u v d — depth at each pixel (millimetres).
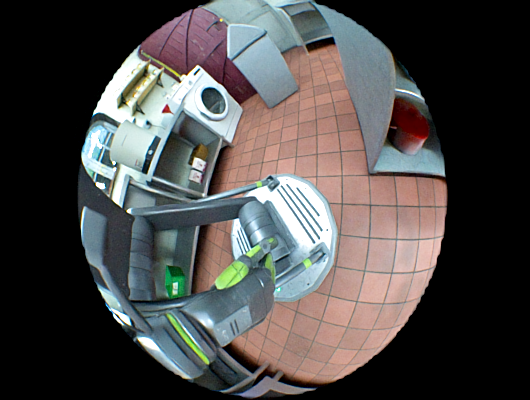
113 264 102
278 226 414
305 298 505
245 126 1310
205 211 368
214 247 1059
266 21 948
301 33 1013
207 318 67
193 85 875
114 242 128
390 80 88
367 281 359
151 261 218
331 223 344
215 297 84
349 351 233
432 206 195
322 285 481
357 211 481
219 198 415
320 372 229
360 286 372
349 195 523
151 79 685
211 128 1061
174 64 869
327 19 165
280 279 259
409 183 323
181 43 609
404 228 309
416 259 216
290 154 815
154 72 701
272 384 207
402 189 348
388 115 162
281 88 913
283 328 500
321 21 638
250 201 452
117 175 714
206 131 1178
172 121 722
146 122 873
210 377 330
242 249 532
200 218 378
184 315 61
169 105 795
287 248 364
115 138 418
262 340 530
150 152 656
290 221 432
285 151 849
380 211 409
